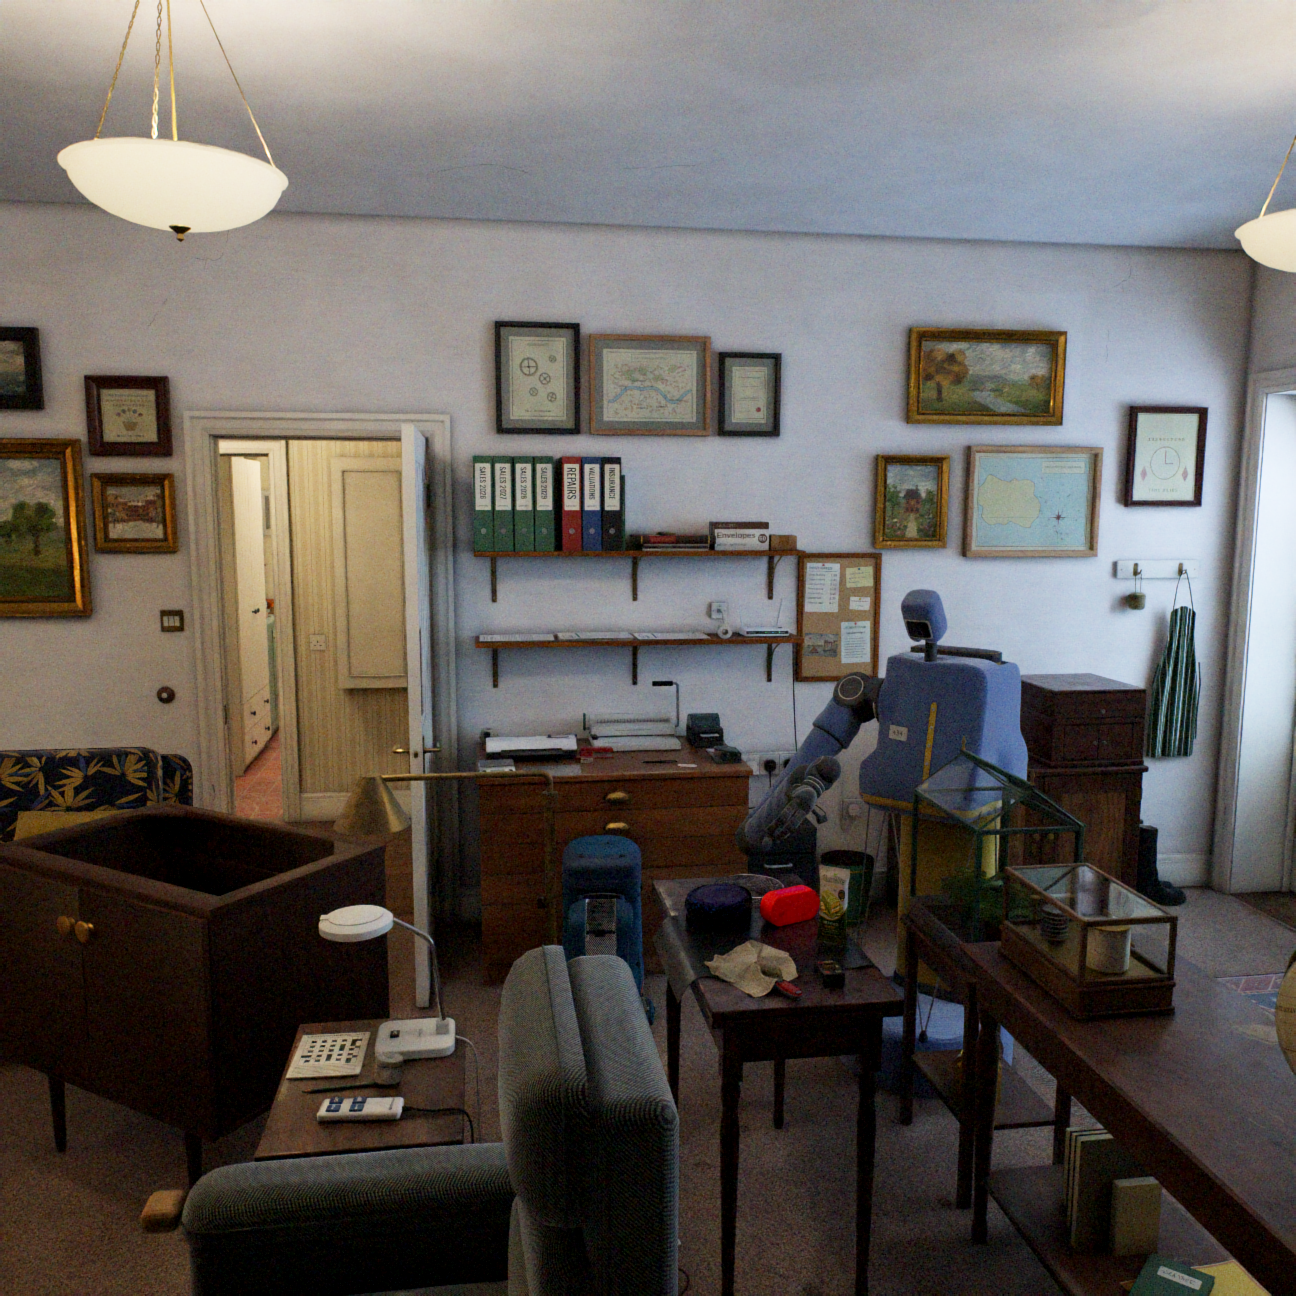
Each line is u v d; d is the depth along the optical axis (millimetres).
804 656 4903
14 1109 3344
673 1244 1443
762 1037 2413
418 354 4502
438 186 3995
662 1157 1413
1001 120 3293
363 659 6154
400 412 4521
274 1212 1900
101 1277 2620
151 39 2734
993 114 3243
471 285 4497
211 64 2889
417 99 3135
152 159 2083
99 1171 3036
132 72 2944
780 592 4858
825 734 3542
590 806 4160
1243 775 5149
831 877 2685
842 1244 2744
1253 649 5071
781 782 3516
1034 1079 3535
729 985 2474
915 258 4750
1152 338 4956
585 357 4601
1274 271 4858
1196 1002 2393
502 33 2693
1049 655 5086
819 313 4721
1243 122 3305
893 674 3489
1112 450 4998
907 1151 3140
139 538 4410
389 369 4493
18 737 4470
